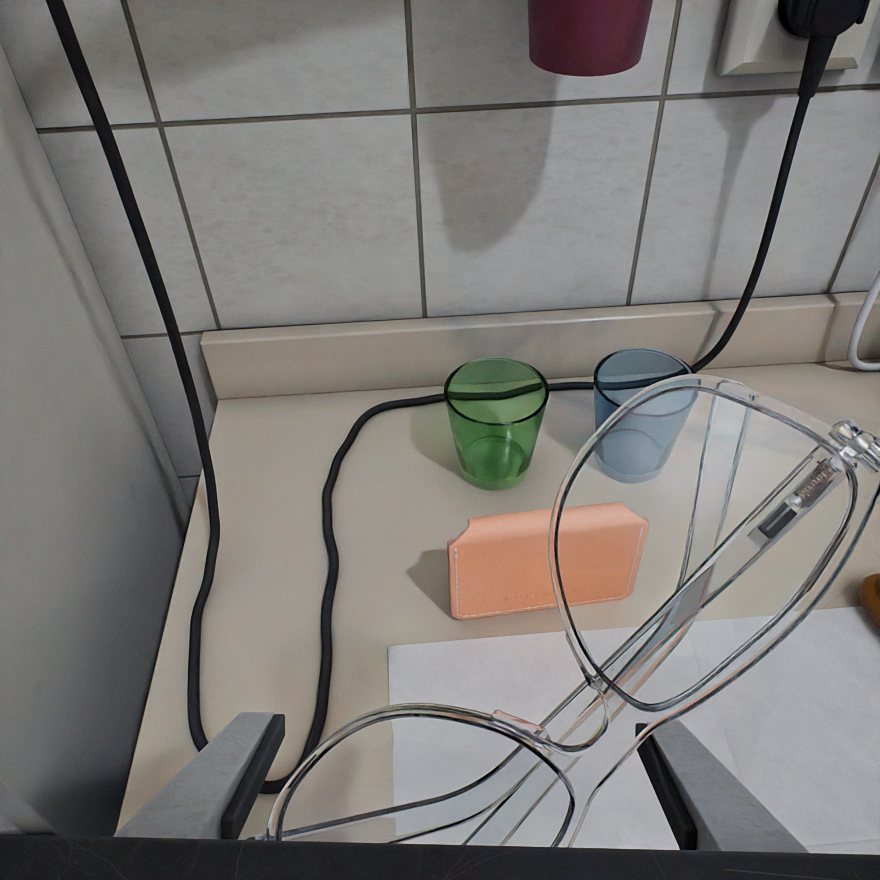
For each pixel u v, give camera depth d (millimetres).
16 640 386
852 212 514
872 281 555
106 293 522
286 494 502
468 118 453
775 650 407
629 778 361
